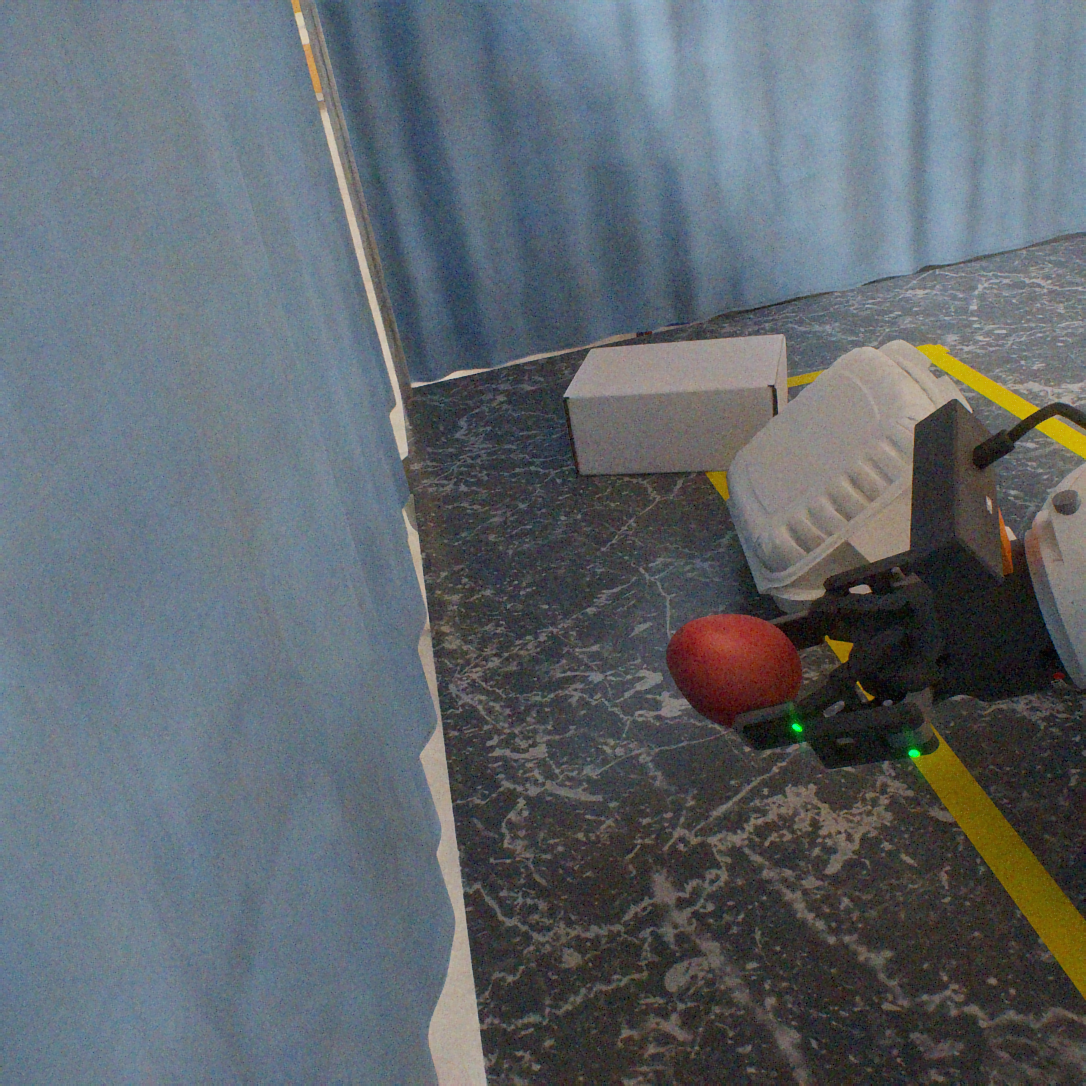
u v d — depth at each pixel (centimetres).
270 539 46.8
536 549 111.3
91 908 16.1
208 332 43.0
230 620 31.7
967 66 154.5
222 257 45.0
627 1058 58.5
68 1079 15.2
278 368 49.4
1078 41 156.7
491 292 159.5
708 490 116.0
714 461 118.8
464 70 144.9
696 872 69.2
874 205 163.3
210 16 59.5
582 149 152.9
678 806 74.7
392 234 152.7
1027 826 67.6
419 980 61.4
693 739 80.7
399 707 70.2
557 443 134.6
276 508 47.9
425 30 140.4
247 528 44.2
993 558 42.5
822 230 163.5
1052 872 64.2
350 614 55.4
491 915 69.1
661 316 166.5
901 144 158.7
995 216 167.0
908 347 94.8
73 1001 15.4
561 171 152.6
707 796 75.1
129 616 25.2
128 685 24.6
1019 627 46.5
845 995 59.5
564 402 120.1
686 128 152.0
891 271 168.8
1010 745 74.1
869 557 98.2
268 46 81.3
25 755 15.2
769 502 90.7
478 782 80.8
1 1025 14.0
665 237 161.0
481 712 88.4
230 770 29.6
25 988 14.5
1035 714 76.4
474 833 76.0
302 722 37.7
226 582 31.9
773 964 62.1
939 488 45.4
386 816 57.9
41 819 15.2
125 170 37.3
